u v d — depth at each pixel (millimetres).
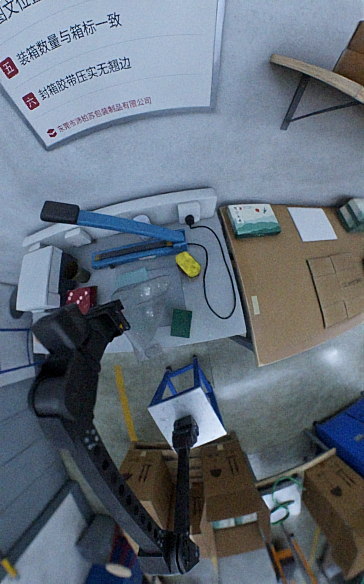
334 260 569
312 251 594
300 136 311
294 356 1187
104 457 113
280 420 1024
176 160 404
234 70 160
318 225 628
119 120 241
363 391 988
